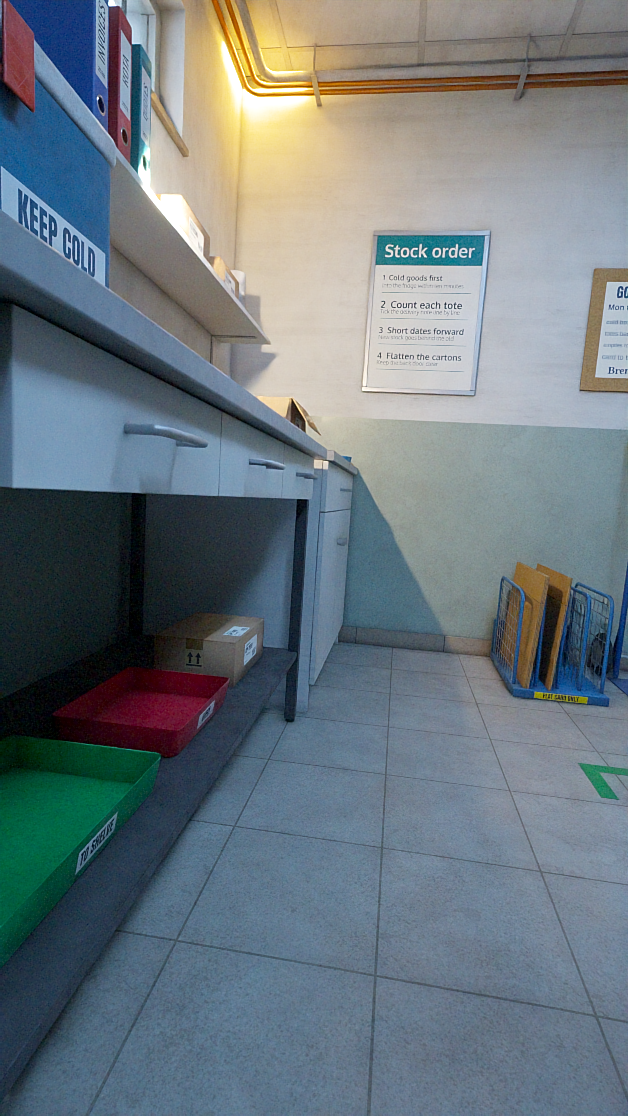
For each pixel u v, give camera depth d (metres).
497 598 2.796
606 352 2.597
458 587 2.817
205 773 1.004
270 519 1.884
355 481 2.831
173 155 2.031
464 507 2.771
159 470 0.637
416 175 2.639
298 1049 0.765
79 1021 0.785
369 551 2.859
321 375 2.798
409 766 1.595
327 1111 0.692
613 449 2.648
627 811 1.433
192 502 1.915
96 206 0.736
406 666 2.566
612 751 1.791
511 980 0.898
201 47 2.203
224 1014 0.808
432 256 2.657
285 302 2.784
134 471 0.578
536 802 1.446
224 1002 0.827
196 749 1.094
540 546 2.741
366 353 2.744
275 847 1.192
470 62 2.513
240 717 1.262
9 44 0.546
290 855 1.168
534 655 2.228
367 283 2.721
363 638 2.902
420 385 2.728
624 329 2.576
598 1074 0.760
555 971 0.922
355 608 2.901
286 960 0.907
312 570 1.883
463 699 2.178
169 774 0.993
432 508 2.793
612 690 2.416
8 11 0.542
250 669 1.609
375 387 2.755
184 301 2.113
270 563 1.900
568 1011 0.851
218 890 1.054
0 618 1.320
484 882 1.125
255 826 1.261
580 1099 0.727
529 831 1.314
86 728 1.061
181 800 0.913
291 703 1.839
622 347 2.585
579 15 2.250
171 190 2.035
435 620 2.851
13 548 1.345
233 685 1.451
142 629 1.918
